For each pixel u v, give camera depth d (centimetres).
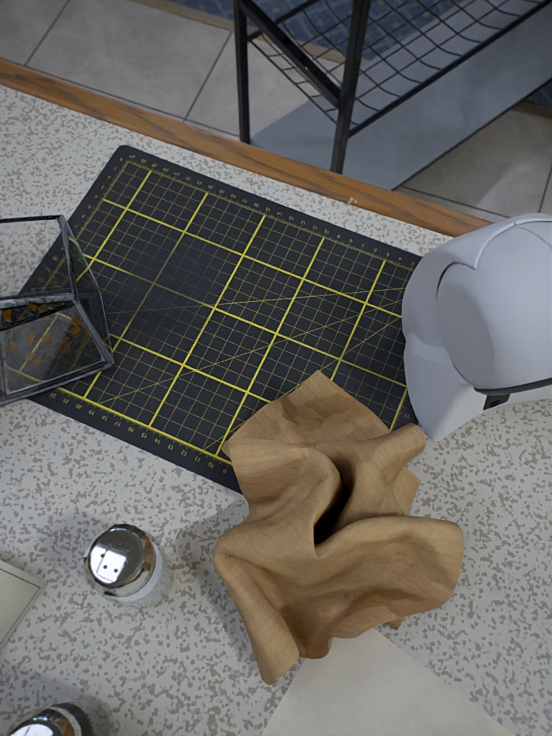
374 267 50.5
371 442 38.5
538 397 45.9
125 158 54.3
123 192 53.0
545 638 40.6
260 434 44.5
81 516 43.1
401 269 50.4
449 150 135.2
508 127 152.9
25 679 39.4
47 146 55.0
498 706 39.1
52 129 55.7
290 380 46.7
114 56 160.5
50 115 56.3
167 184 53.4
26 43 161.6
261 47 162.3
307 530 34.5
